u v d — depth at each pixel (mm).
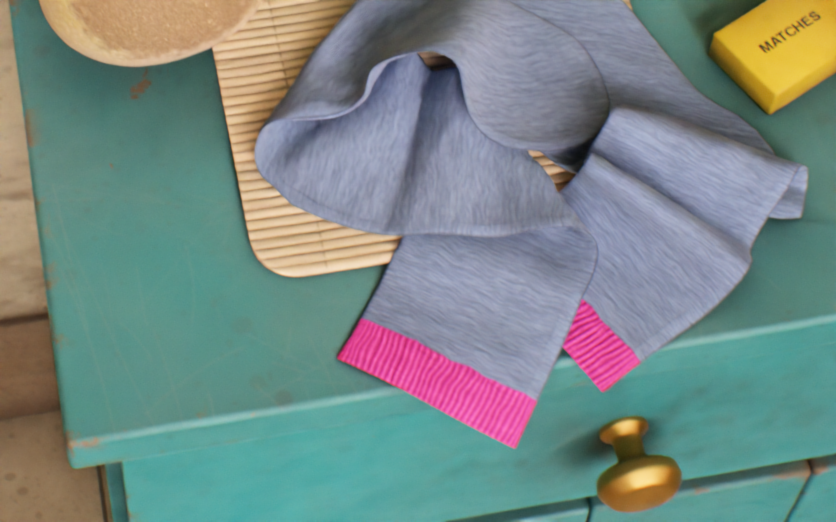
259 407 725
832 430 869
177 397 726
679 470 805
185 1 760
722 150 759
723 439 855
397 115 786
